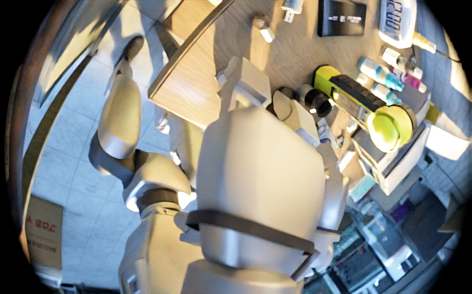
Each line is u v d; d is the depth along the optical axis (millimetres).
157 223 289
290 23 276
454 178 770
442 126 653
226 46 268
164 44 472
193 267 88
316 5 266
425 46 301
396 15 276
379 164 489
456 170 706
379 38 363
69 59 393
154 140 1200
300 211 107
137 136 393
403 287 3006
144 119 1084
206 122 339
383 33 336
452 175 782
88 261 1724
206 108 322
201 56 263
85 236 1454
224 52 273
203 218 85
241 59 144
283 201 101
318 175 126
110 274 2100
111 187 1268
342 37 328
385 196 1076
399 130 229
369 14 308
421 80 605
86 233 1436
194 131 591
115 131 346
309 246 104
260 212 90
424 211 1279
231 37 261
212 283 77
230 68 155
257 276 81
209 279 79
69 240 1393
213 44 258
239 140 98
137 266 225
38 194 975
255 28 264
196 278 82
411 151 503
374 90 456
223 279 77
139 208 359
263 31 256
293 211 104
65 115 825
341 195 264
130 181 385
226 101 123
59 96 370
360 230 3894
